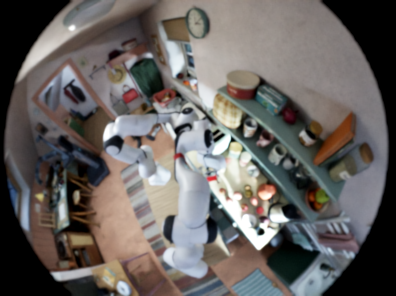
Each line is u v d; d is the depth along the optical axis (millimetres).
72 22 150
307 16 158
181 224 391
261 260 1213
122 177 2246
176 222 397
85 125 3577
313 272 443
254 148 731
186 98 1732
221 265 1289
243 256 1307
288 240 1207
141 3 499
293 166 572
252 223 846
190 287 1136
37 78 740
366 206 192
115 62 1568
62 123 1573
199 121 596
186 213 351
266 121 496
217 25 510
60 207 1217
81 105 3481
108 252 1481
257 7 273
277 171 634
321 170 341
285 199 887
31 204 800
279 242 1092
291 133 446
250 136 764
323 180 321
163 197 1043
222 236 1417
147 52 1780
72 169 1852
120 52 1505
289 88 441
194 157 1242
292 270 645
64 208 1205
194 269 444
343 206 349
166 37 1178
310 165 363
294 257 808
